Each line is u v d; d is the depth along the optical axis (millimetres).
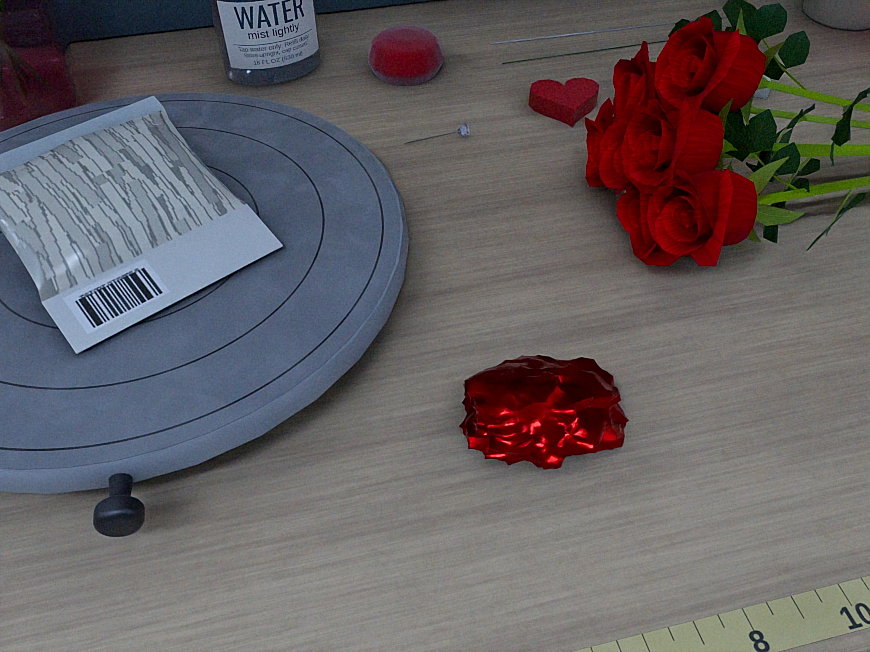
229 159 529
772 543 382
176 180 454
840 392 447
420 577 372
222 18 646
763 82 462
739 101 444
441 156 616
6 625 358
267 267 452
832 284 509
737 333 480
